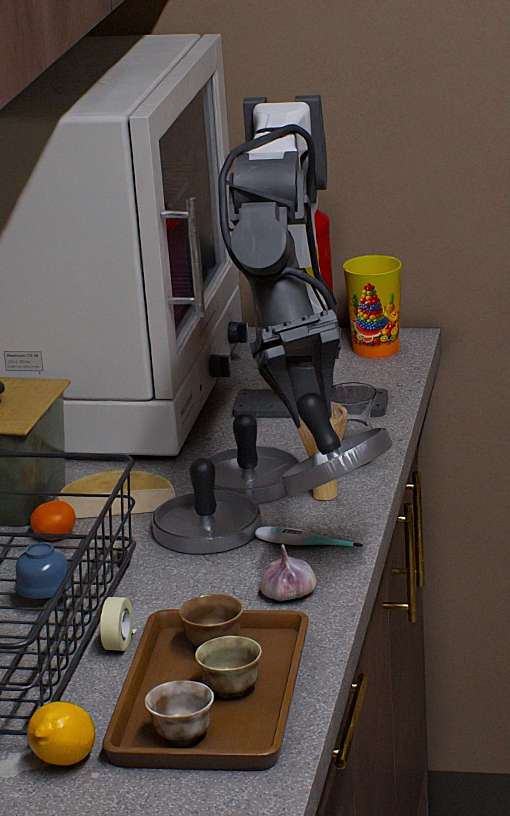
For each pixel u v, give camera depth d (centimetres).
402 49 267.6
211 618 205.6
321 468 206.2
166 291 238.2
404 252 279.5
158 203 233.7
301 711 192.5
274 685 196.2
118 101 235.1
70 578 195.5
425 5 264.5
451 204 275.3
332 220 279.6
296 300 207.6
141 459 248.6
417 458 291.1
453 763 312.9
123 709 191.4
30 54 192.3
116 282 237.3
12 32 186.7
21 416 230.7
